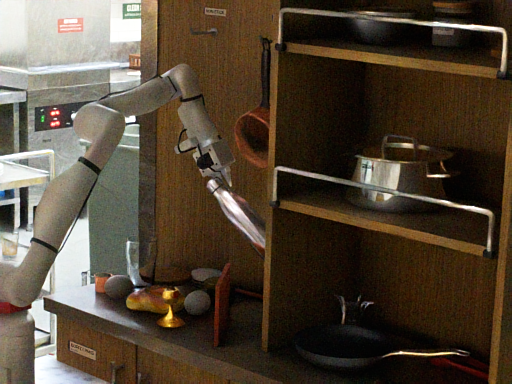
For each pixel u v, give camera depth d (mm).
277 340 2942
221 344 2965
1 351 2823
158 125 3575
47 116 7398
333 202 2805
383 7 2869
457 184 2887
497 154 2803
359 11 2710
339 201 2817
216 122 3390
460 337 2943
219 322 2950
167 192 3589
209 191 3446
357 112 3027
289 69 2804
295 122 2853
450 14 2835
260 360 2867
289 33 2782
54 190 2826
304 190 2918
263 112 3145
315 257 2999
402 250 3023
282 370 2809
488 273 2864
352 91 2997
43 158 7433
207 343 2968
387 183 2696
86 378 3032
